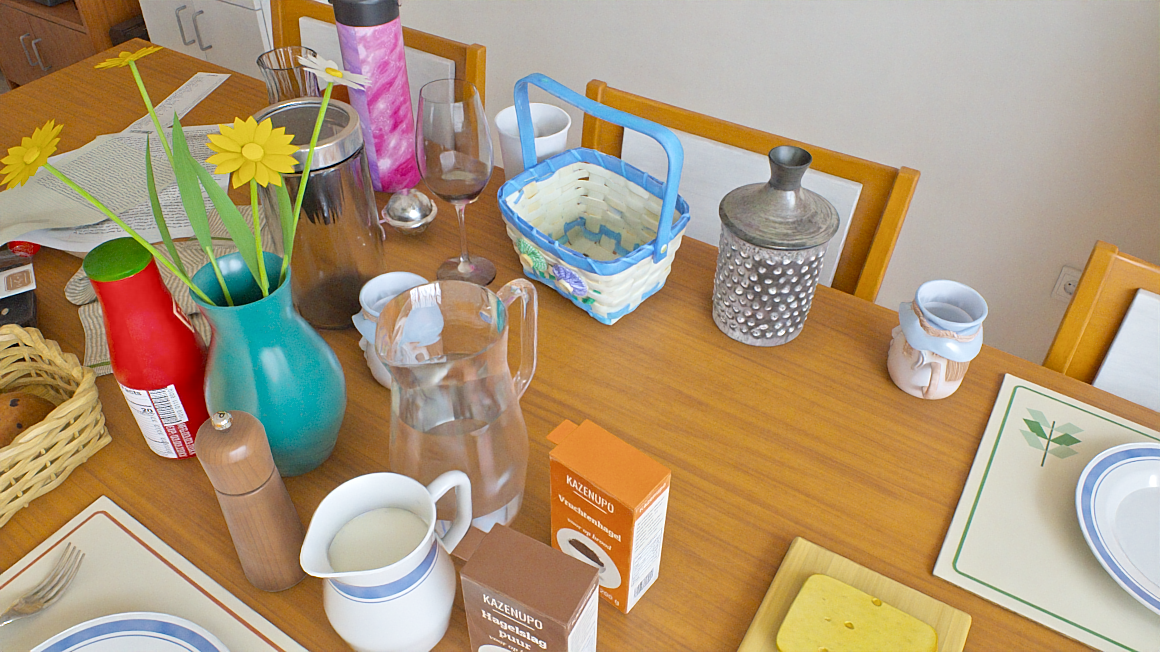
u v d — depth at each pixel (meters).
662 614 0.667
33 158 0.506
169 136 1.220
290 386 0.683
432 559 0.589
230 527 0.630
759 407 0.836
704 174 1.105
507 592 0.526
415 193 1.019
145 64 1.422
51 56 2.654
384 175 1.101
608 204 0.987
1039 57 1.538
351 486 0.600
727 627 0.659
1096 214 1.638
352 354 0.887
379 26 0.976
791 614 0.640
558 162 0.955
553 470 0.619
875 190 0.985
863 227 1.014
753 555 0.709
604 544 0.628
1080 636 0.646
